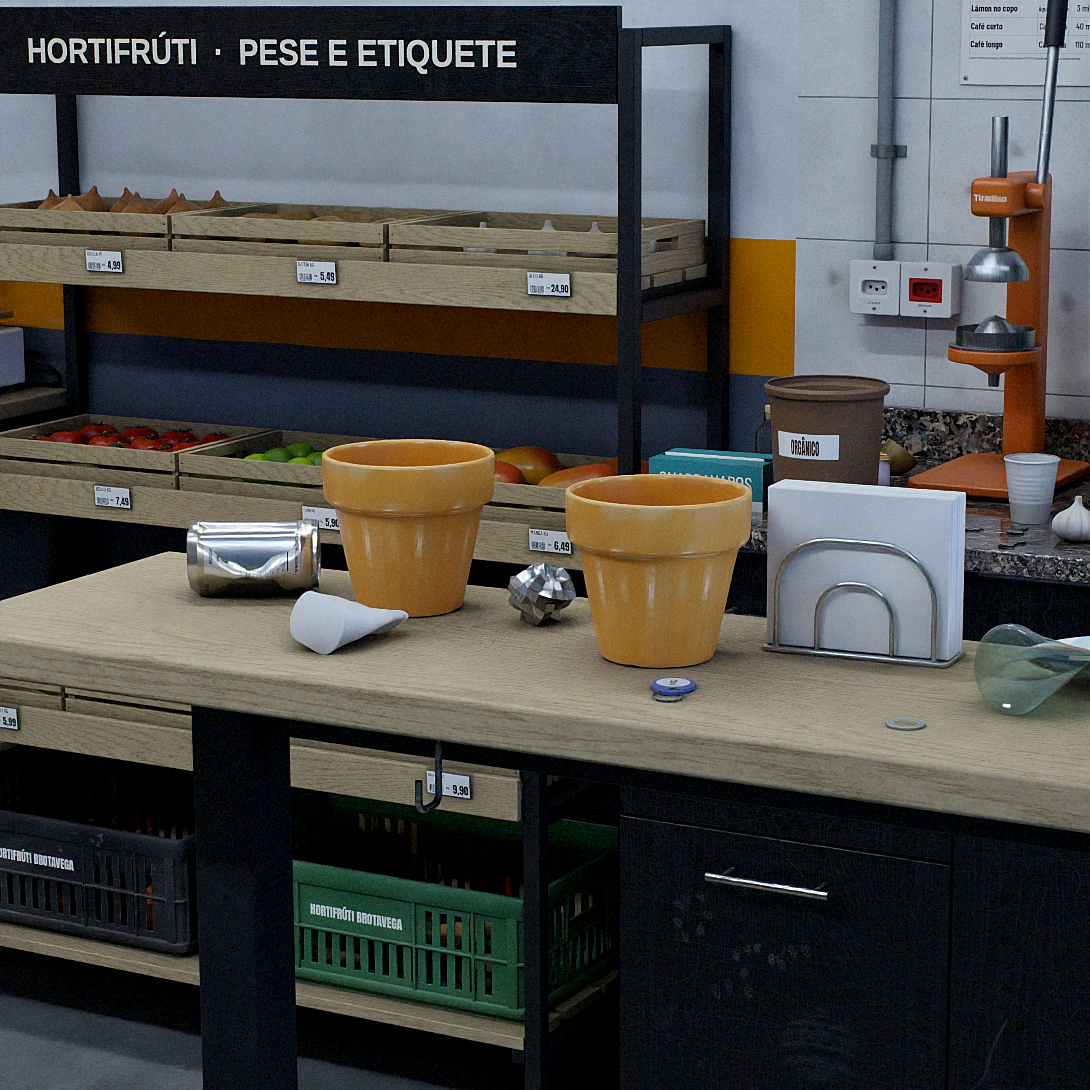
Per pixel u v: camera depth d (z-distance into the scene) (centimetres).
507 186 423.0
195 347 456.1
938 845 344.5
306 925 396.2
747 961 360.4
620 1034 371.7
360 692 207.7
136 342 461.7
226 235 414.4
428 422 437.0
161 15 410.1
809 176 399.0
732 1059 364.0
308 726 230.4
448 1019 384.4
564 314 422.0
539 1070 376.9
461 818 422.7
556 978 388.3
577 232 386.0
